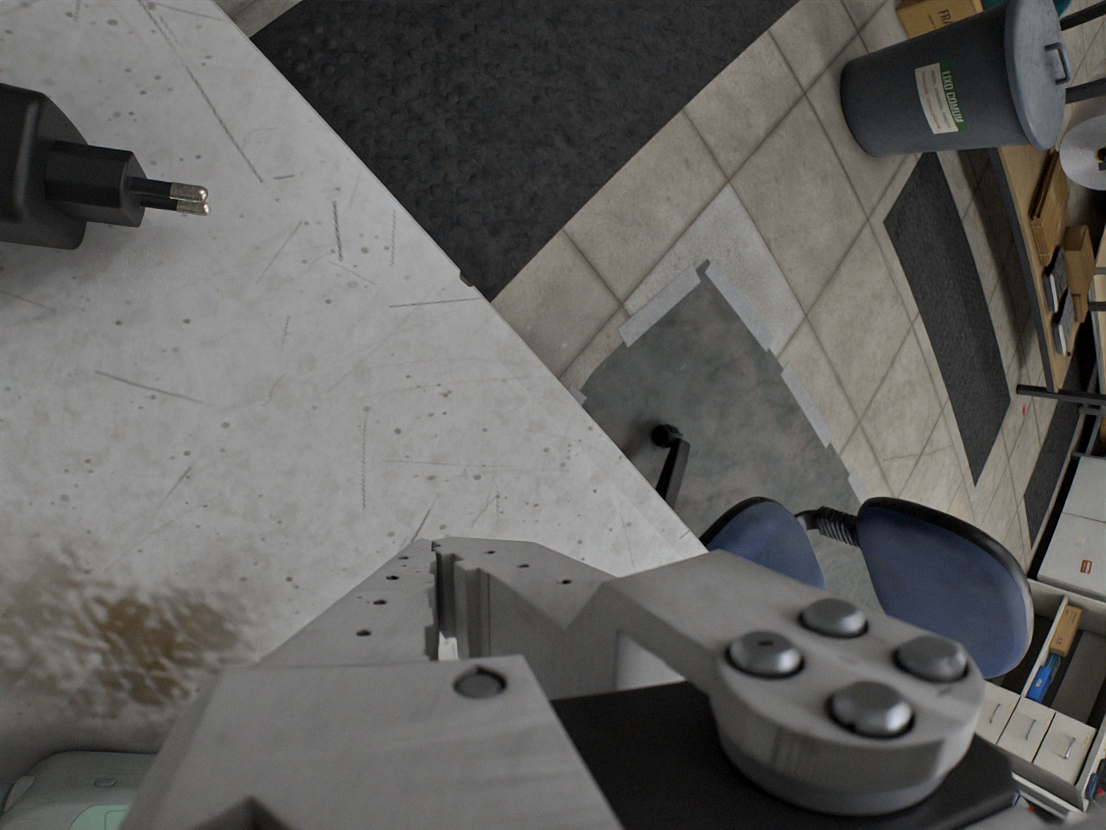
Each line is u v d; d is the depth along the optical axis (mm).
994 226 2197
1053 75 1134
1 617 136
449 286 195
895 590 860
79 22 126
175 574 163
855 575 1892
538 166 1108
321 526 185
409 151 983
